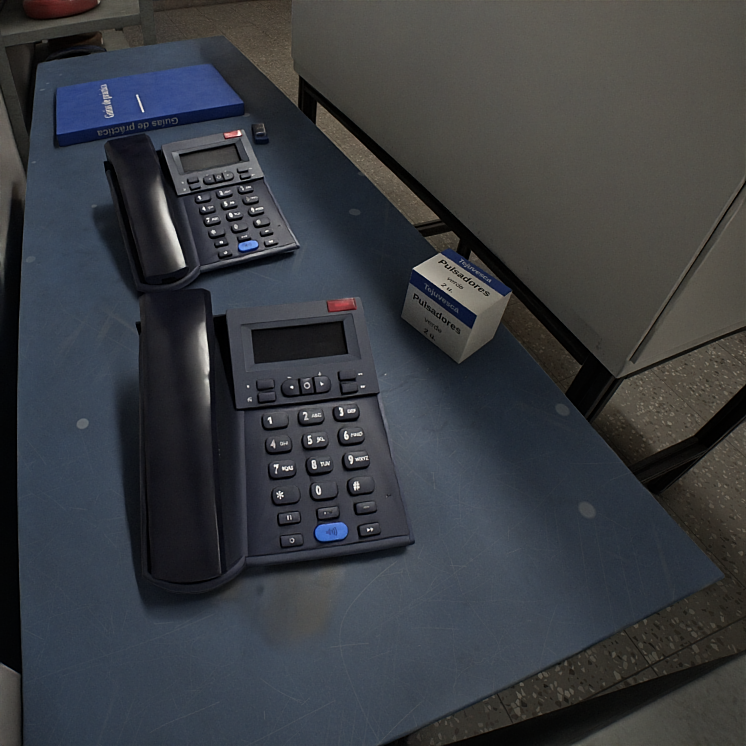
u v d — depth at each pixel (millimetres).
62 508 346
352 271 529
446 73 637
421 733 765
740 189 329
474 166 625
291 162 709
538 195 528
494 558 302
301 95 1186
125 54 1129
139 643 277
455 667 256
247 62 1041
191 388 335
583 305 492
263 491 327
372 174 2205
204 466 310
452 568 300
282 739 237
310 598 293
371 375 369
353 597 292
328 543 306
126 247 539
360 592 294
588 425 370
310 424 352
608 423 1204
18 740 241
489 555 304
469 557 304
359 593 293
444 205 716
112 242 586
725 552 940
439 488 344
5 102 1307
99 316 495
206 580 294
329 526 309
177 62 1062
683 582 277
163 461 311
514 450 361
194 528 292
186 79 918
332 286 513
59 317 496
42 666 266
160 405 329
